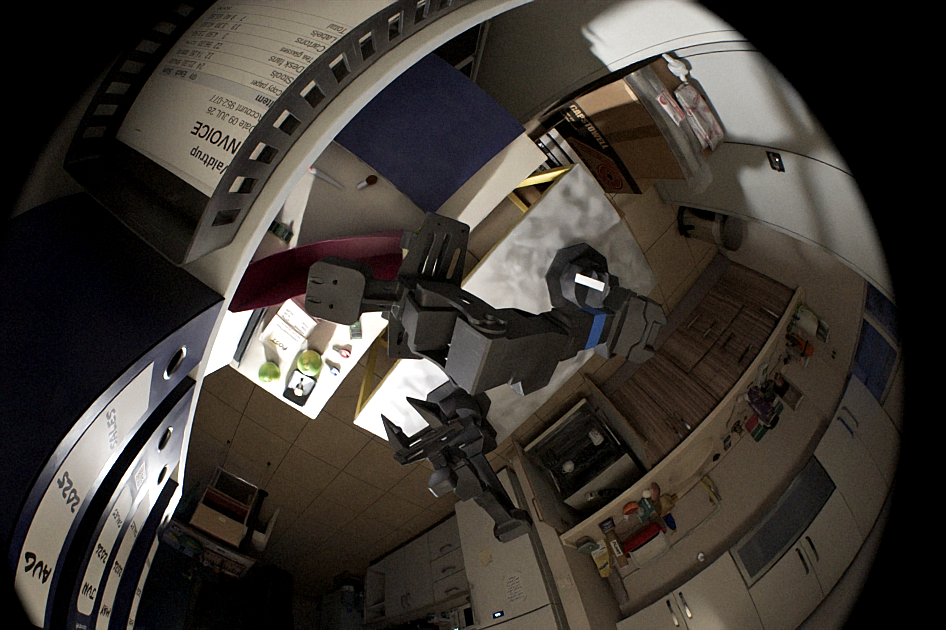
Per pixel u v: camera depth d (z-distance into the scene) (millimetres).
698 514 1372
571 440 1780
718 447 1351
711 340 1347
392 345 290
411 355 307
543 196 582
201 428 1859
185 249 125
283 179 149
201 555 1732
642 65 352
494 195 526
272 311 613
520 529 708
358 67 98
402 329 299
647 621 1078
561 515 1761
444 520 2726
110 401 82
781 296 881
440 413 530
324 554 3090
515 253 655
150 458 167
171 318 134
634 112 507
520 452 1961
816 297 564
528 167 490
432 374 828
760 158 310
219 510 1739
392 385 834
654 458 1412
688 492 1524
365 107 343
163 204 122
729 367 1178
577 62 385
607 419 1907
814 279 517
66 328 56
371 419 894
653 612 1088
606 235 632
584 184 552
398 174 430
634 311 334
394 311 235
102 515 86
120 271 106
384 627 2507
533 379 234
